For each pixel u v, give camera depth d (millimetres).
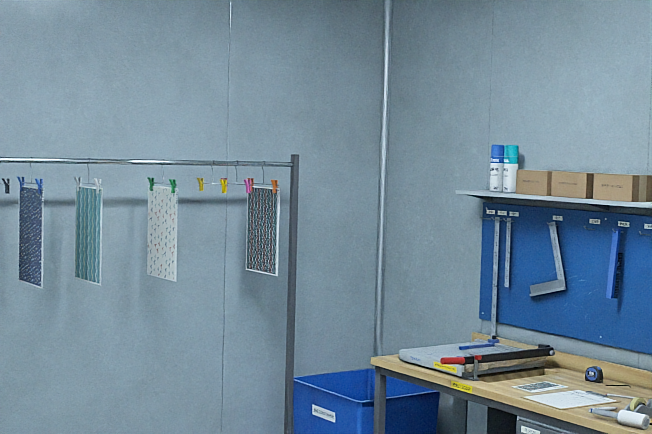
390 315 6037
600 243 4786
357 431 5254
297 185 5404
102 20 5067
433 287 5735
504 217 5273
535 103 5117
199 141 5398
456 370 4674
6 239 4875
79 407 5126
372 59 5974
